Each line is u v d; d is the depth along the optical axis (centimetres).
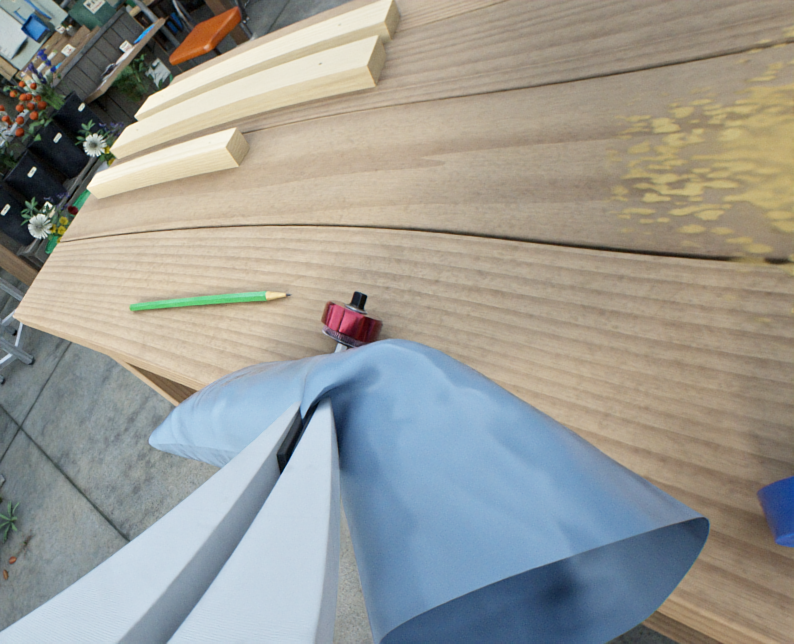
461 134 15.4
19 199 211.7
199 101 42.3
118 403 155.0
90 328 42.8
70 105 181.2
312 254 23.5
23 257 225.4
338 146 24.3
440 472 5.4
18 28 244.8
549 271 10.4
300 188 26.4
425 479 5.6
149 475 127.0
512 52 12.5
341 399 9.1
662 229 6.2
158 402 137.9
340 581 68.9
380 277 18.7
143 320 35.9
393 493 6.1
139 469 131.5
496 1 13.5
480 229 13.8
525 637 5.1
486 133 13.9
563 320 9.6
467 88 15.2
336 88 25.5
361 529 6.8
